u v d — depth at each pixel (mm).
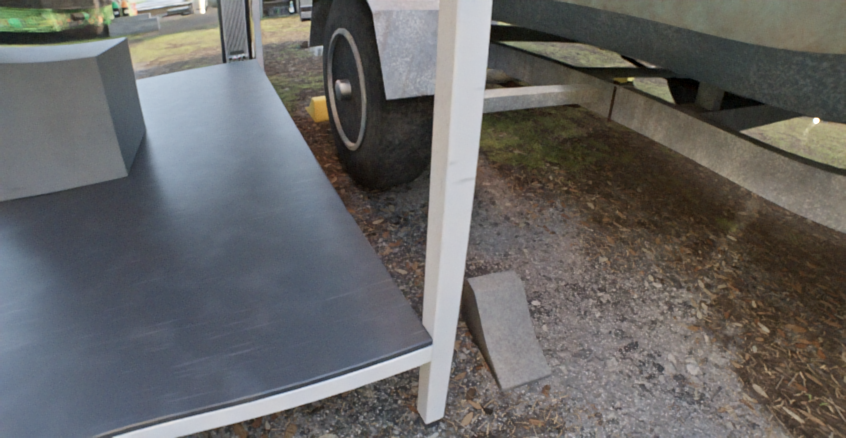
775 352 685
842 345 702
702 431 553
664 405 604
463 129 340
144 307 474
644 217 1144
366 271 569
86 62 648
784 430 549
